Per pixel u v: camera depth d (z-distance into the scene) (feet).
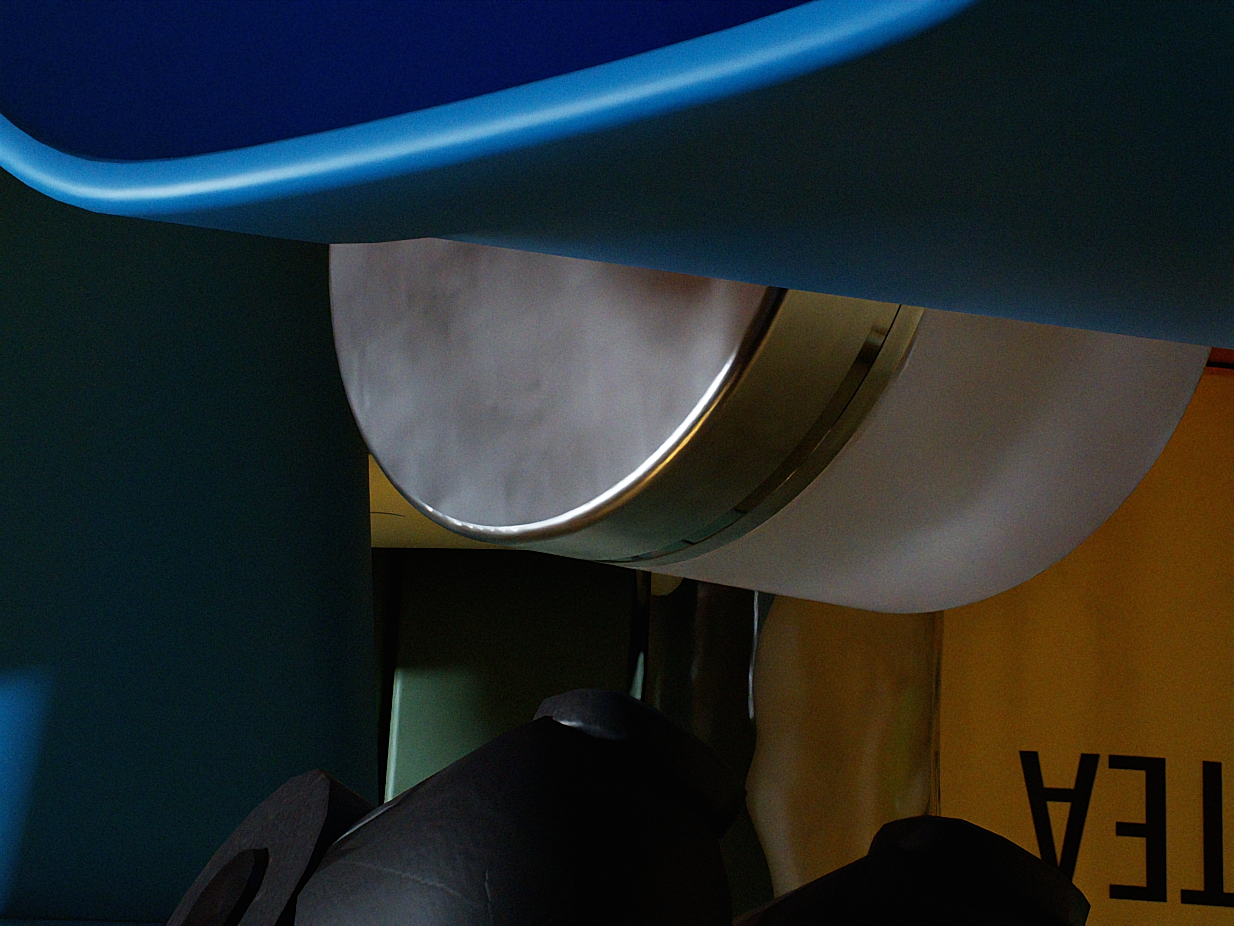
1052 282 0.337
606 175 0.237
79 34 0.301
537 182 0.239
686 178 0.240
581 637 1.556
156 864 0.783
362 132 0.235
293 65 0.329
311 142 0.240
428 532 1.401
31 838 0.767
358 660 0.858
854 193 0.265
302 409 0.853
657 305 0.502
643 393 0.501
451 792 0.291
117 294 0.827
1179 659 1.072
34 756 0.774
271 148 0.244
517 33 0.373
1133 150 0.255
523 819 0.284
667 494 0.504
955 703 1.092
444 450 0.557
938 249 0.304
